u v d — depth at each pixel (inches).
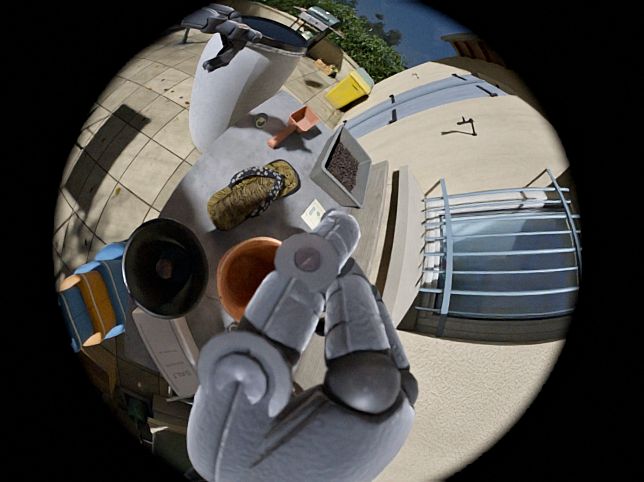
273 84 17.33
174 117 23.79
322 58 62.10
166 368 4.91
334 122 72.62
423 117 23.63
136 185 20.33
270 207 14.23
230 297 8.77
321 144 18.97
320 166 15.01
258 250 10.77
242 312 8.48
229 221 11.13
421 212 20.92
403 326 14.93
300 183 16.57
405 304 15.08
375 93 62.29
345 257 2.03
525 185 7.88
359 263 16.98
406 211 17.01
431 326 15.92
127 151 15.29
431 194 22.94
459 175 16.42
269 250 10.49
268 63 11.80
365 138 38.46
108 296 8.12
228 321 11.11
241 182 11.54
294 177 15.15
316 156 18.28
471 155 12.93
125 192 17.97
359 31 36.86
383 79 76.74
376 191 20.24
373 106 50.45
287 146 15.43
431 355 9.48
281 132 13.53
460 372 6.55
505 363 3.49
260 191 12.78
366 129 41.66
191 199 9.48
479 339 9.97
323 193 18.84
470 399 4.11
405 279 15.05
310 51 58.22
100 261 7.68
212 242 10.73
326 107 69.20
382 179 20.41
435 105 21.88
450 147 16.24
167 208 8.15
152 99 14.63
